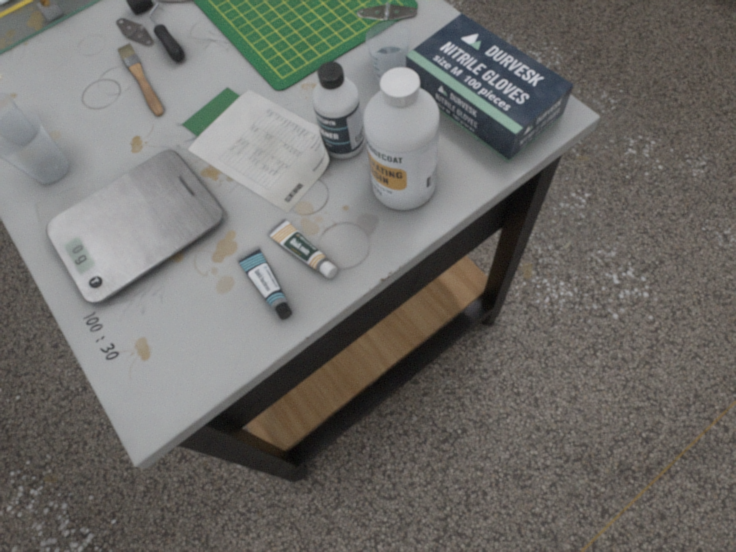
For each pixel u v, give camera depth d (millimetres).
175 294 720
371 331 1392
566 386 1466
